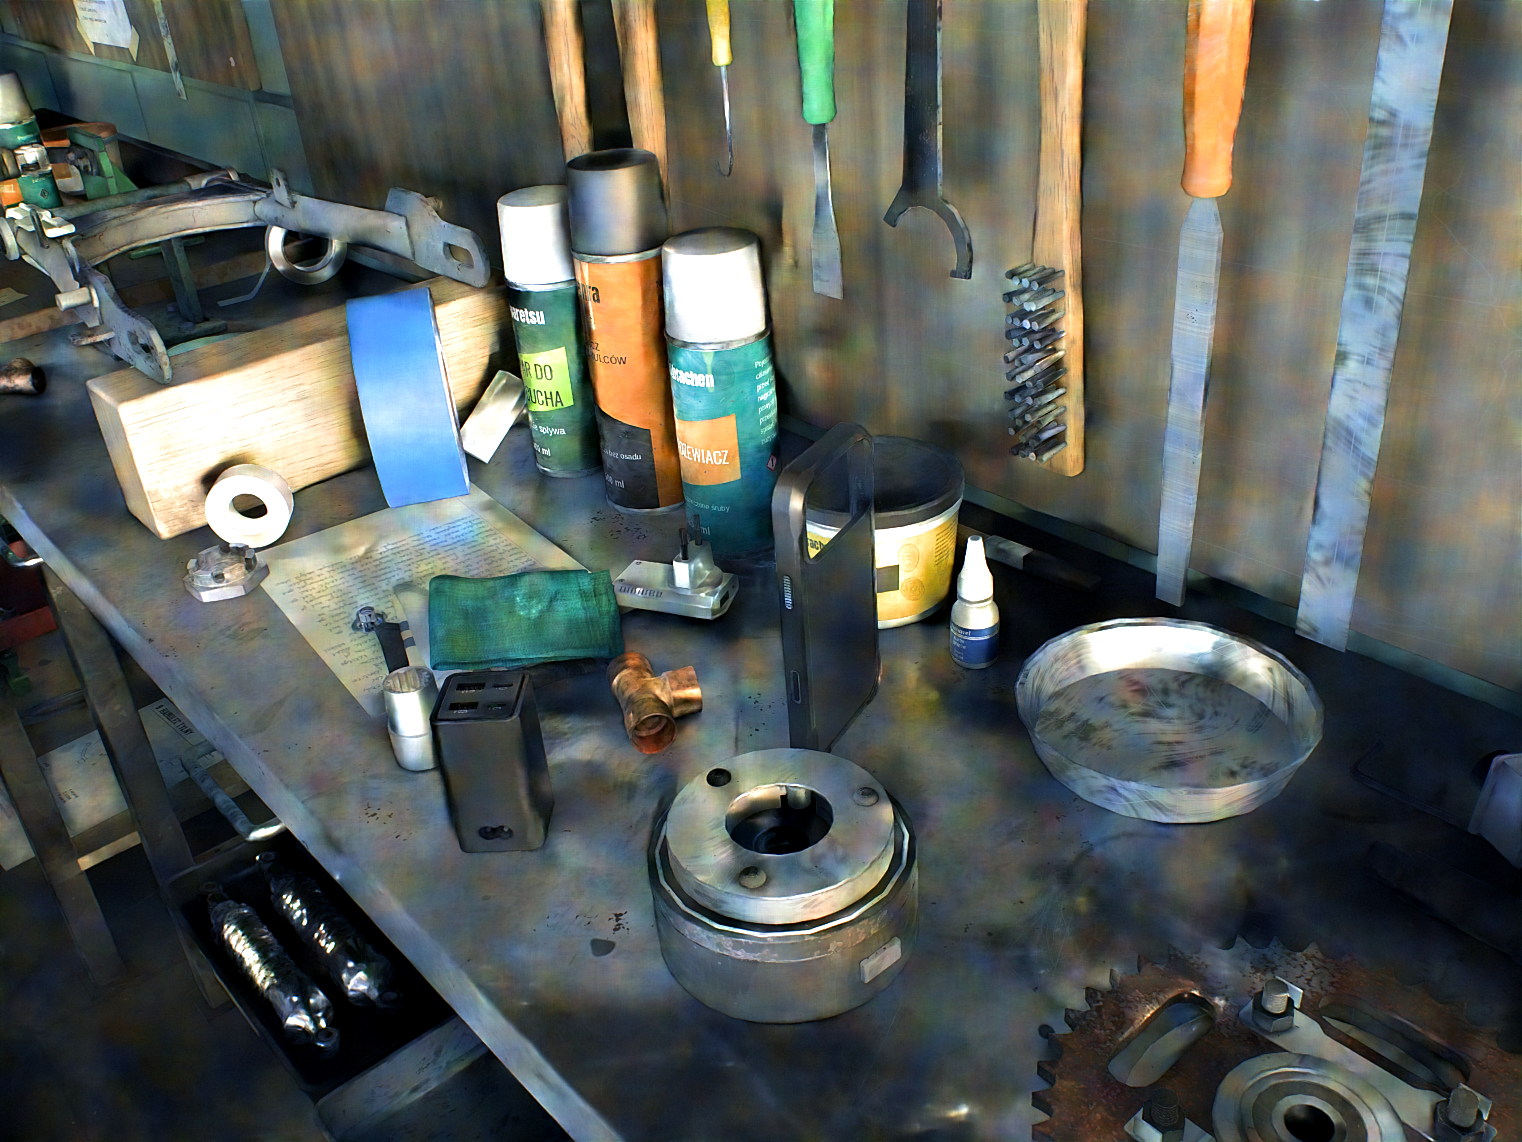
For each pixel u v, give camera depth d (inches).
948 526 29.71
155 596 34.23
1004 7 28.13
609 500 36.58
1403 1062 17.99
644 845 24.68
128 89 73.92
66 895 65.68
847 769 22.49
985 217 30.65
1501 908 20.67
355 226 44.43
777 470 33.23
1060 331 27.86
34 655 82.38
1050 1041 18.53
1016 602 30.90
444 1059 52.12
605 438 35.38
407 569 34.43
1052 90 25.78
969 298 31.96
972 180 30.53
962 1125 19.05
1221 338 27.20
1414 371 24.43
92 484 40.57
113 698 58.03
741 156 36.23
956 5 29.03
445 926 23.25
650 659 30.00
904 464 30.67
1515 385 23.17
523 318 36.34
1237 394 27.42
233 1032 65.53
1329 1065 17.53
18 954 71.29
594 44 39.28
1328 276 24.99
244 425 37.21
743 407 31.67
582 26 37.02
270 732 28.67
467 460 40.00
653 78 35.01
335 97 53.38
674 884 21.22
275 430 37.85
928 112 28.33
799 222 35.48
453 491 36.27
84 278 37.76
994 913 22.55
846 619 26.06
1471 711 26.21
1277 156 24.85
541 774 24.93
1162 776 25.06
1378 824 23.69
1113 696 27.32
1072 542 33.09
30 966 70.45
